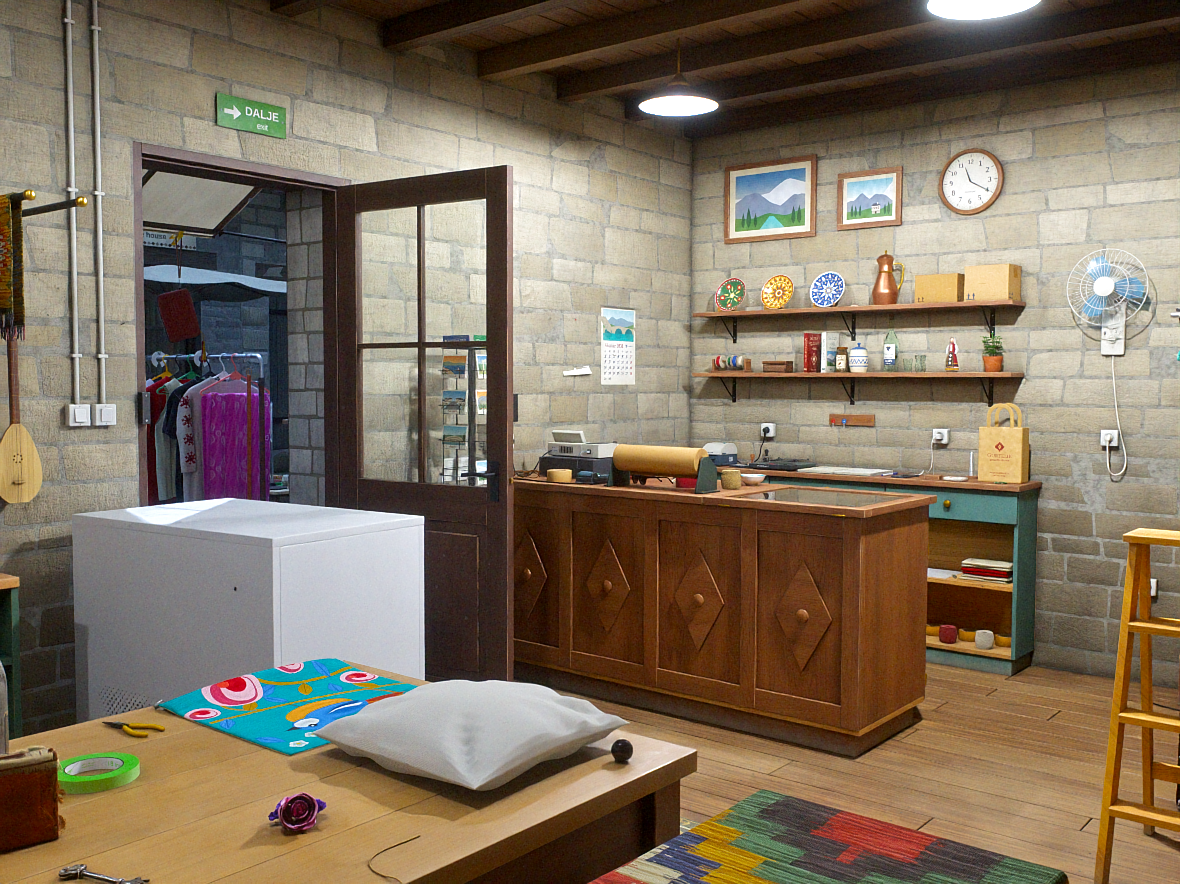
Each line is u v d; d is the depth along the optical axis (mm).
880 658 4131
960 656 5339
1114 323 5068
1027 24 4652
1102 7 4465
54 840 1426
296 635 3160
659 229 6281
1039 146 5268
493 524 4168
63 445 3714
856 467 5930
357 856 1382
